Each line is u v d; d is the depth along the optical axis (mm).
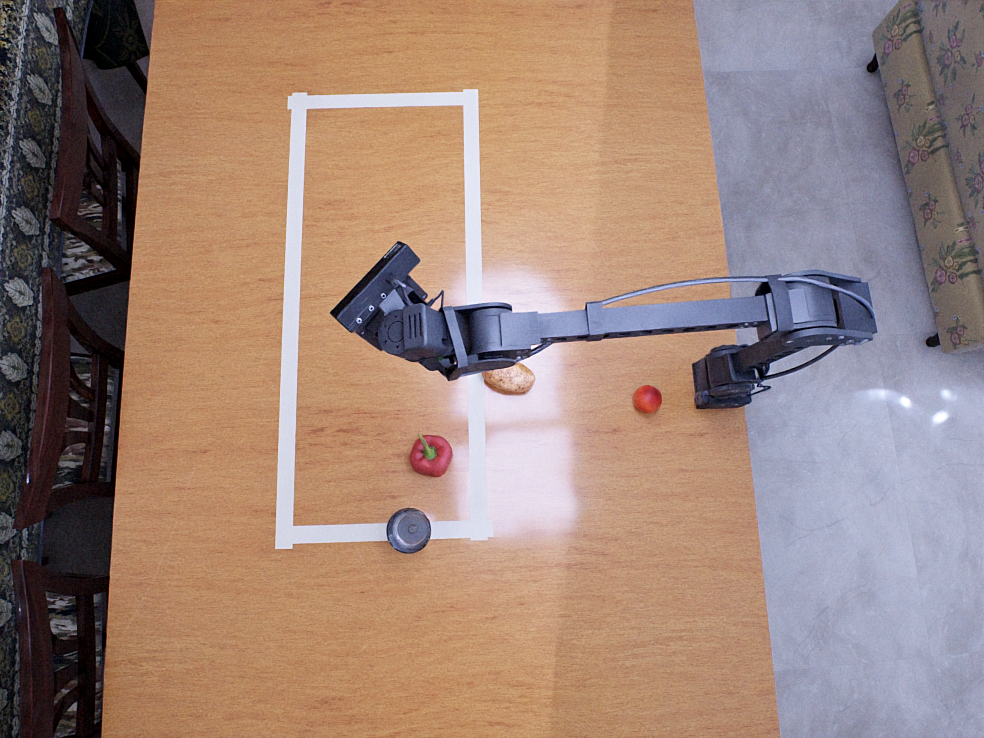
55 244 1636
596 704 1208
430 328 767
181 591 1235
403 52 1478
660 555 1265
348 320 767
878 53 2229
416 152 1428
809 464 2076
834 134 2317
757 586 1256
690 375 1338
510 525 1271
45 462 1175
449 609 1238
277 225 1388
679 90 1471
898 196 2272
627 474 1295
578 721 1201
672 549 1267
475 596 1243
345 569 1249
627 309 800
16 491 1439
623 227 1401
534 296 1366
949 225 1961
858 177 2284
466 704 1204
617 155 1435
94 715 1394
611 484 1290
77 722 1356
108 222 1584
